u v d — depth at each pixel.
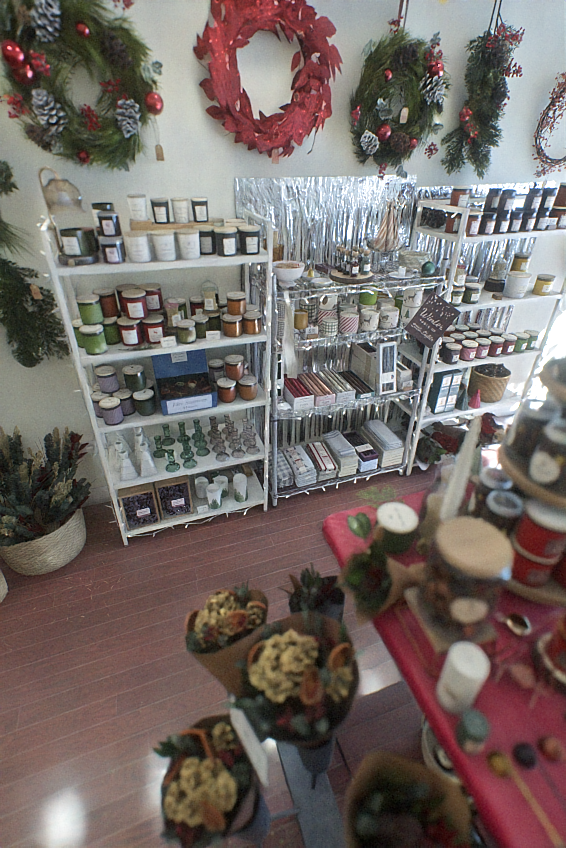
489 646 1.048
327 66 1.680
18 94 1.440
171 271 1.987
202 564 2.143
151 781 1.428
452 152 2.144
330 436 2.662
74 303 1.832
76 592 2.011
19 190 1.659
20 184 1.651
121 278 1.932
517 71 1.926
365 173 2.054
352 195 2.076
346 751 1.497
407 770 0.966
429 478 2.708
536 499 1.027
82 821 1.350
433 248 2.370
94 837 1.320
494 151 2.216
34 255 1.781
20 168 1.627
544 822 0.768
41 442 2.208
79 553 2.200
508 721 0.915
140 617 1.905
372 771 0.957
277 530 2.333
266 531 2.327
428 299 1.978
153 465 2.048
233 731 1.105
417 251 2.161
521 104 2.139
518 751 0.855
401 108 1.962
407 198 2.177
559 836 0.772
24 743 1.518
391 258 2.331
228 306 1.804
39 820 1.353
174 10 1.549
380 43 1.681
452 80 1.975
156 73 1.524
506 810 0.798
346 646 1.032
